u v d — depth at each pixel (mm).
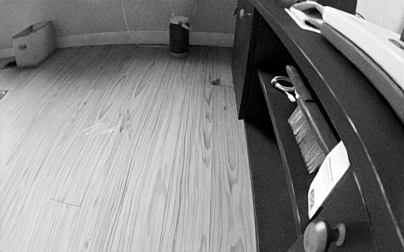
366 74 215
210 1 1451
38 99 1079
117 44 1647
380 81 189
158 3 1471
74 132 896
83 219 607
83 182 712
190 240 591
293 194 349
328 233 138
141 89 1158
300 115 452
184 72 1308
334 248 154
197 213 659
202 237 599
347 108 175
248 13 676
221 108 1058
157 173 766
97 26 1574
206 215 654
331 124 487
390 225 92
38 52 1376
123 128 930
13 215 553
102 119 968
